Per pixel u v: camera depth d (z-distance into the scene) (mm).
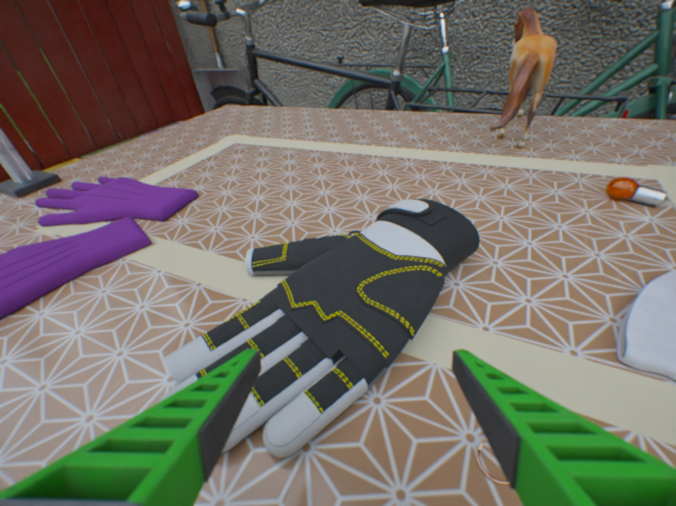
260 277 267
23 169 454
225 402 86
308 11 1578
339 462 154
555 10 1201
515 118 552
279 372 174
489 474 145
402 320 186
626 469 60
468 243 237
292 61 1078
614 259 252
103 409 185
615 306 215
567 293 228
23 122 1379
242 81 1894
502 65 1366
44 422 181
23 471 162
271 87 1916
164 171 480
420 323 192
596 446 66
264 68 1861
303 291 213
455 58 1425
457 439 158
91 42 1530
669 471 59
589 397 169
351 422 168
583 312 213
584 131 477
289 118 669
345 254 232
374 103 1698
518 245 275
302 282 220
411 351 199
